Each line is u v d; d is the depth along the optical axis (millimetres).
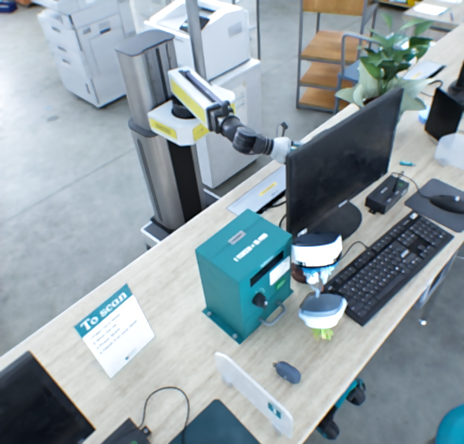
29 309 2376
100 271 2532
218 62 2469
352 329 1103
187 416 975
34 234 2800
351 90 1552
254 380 1027
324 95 3654
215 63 2456
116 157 3350
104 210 2916
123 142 3493
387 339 2089
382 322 1111
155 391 1023
